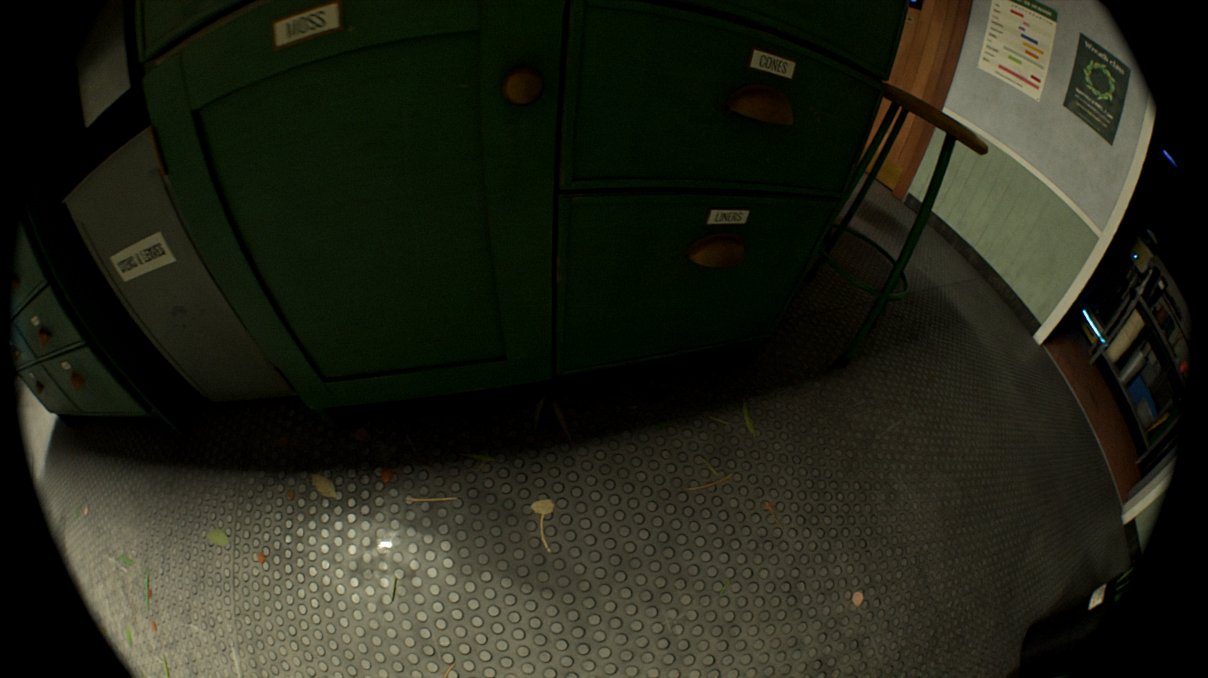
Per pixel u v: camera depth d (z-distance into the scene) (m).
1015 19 0.563
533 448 0.613
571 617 0.415
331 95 0.223
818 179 0.438
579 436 0.641
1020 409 0.723
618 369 0.758
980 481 0.551
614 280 0.477
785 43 0.283
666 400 0.714
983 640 0.239
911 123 1.769
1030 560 0.328
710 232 0.461
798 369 0.800
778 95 0.325
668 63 0.288
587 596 0.442
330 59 0.199
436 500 0.520
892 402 0.742
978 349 0.937
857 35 0.279
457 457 0.581
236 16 0.125
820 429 0.682
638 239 0.438
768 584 0.456
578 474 0.589
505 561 0.467
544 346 0.534
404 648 0.331
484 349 0.514
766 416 0.701
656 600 0.443
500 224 0.371
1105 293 1.388
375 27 0.193
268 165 0.236
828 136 0.387
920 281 1.210
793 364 0.810
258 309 0.328
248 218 0.259
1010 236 1.191
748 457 0.633
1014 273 1.200
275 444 0.511
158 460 0.359
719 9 0.250
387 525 0.470
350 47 0.196
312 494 0.469
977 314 1.118
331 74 0.209
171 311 0.332
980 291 1.294
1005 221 1.208
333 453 0.535
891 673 0.280
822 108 0.354
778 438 0.664
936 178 0.503
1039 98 0.687
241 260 0.278
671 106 0.323
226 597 0.259
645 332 0.577
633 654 0.377
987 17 0.757
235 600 0.266
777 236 0.501
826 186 0.451
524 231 0.386
